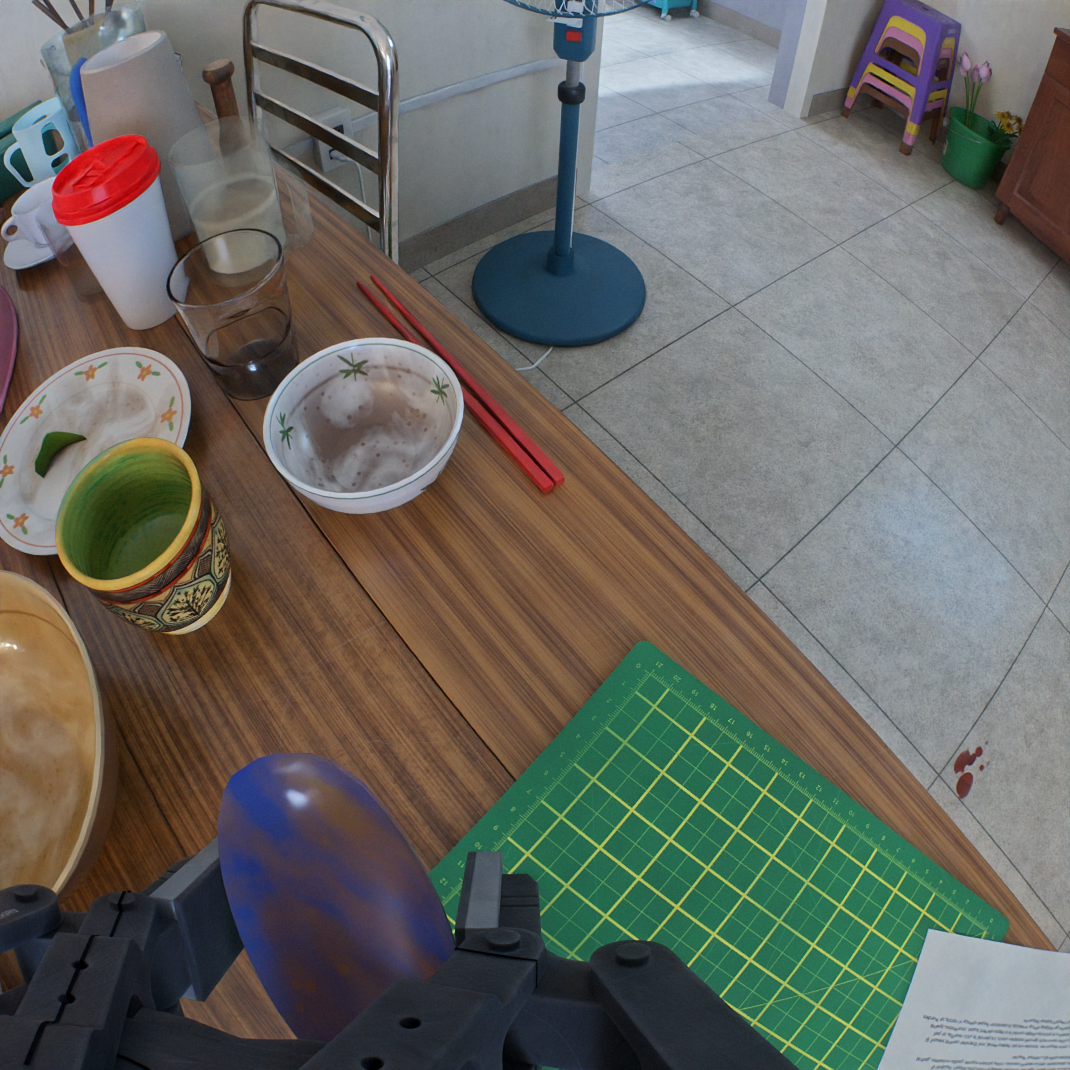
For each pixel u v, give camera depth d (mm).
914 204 1917
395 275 541
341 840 137
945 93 1953
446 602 406
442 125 1361
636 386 1464
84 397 475
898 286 1681
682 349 1521
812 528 1303
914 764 1072
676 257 1682
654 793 351
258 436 463
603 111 2081
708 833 339
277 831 135
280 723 370
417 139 1352
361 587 411
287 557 419
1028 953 286
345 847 137
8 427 450
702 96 2188
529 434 464
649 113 2087
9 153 558
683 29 2584
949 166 2035
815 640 1191
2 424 476
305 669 385
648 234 1726
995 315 1661
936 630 1196
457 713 375
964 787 1043
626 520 433
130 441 354
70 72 446
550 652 392
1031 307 1702
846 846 332
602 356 1505
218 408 476
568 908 322
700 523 1306
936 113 2030
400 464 436
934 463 1387
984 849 982
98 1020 55
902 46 1808
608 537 427
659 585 412
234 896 121
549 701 379
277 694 378
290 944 127
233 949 119
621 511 436
